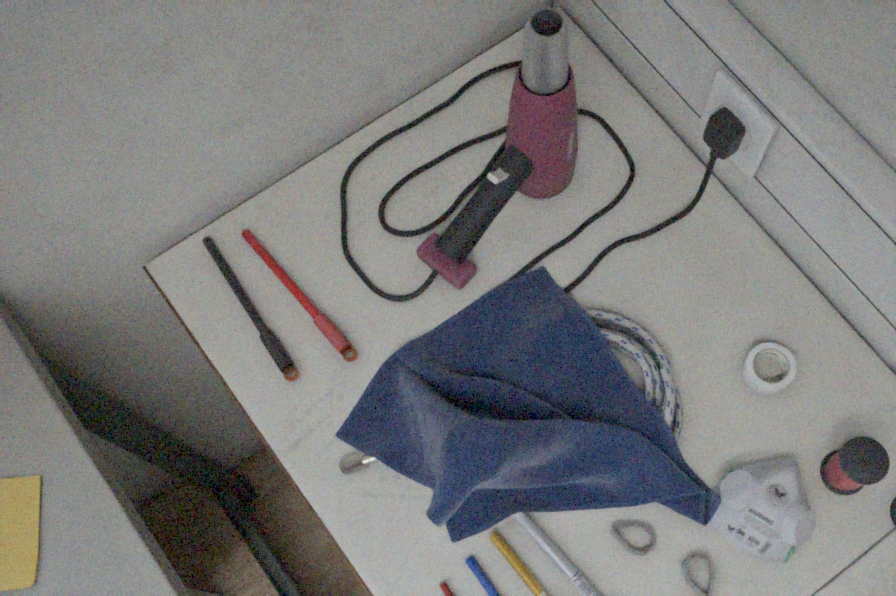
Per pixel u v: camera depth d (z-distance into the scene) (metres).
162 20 0.755
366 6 0.896
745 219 0.993
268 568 1.489
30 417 0.835
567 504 0.902
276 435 0.924
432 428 0.854
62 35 0.707
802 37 0.755
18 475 0.820
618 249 0.983
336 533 0.896
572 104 0.864
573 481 0.883
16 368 0.849
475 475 0.801
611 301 0.966
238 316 0.961
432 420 0.853
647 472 0.884
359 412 0.928
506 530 0.897
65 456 0.825
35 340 0.999
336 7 0.871
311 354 0.949
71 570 0.796
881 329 0.922
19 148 0.770
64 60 0.727
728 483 0.871
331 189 1.003
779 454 0.919
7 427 0.833
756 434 0.925
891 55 0.684
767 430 0.926
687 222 0.992
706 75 0.832
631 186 1.005
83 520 0.809
